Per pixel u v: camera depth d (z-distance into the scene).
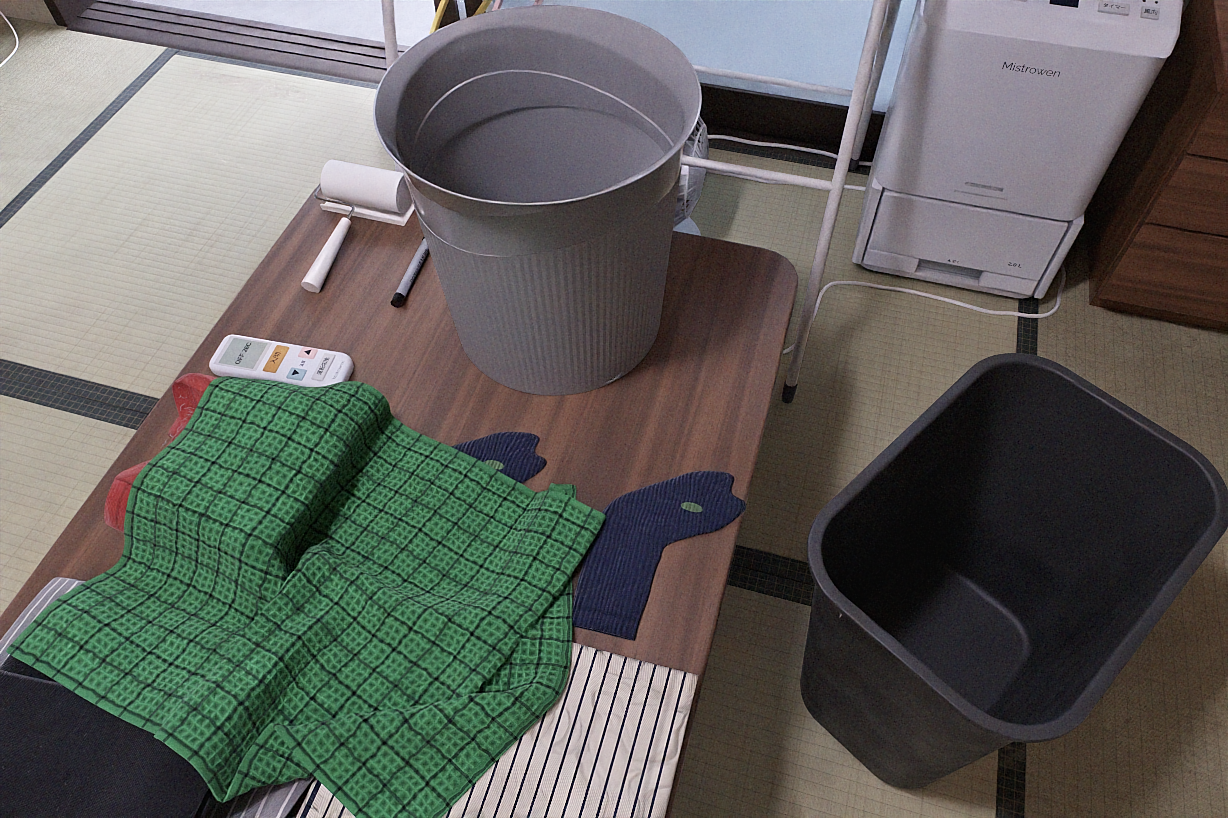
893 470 0.877
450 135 0.894
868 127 1.651
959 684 1.100
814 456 1.305
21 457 1.323
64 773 0.662
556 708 0.738
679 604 0.800
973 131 1.248
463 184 0.945
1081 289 1.492
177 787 0.651
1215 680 1.106
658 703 0.738
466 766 0.708
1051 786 1.036
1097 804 1.024
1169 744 1.062
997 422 0.990
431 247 0.830
